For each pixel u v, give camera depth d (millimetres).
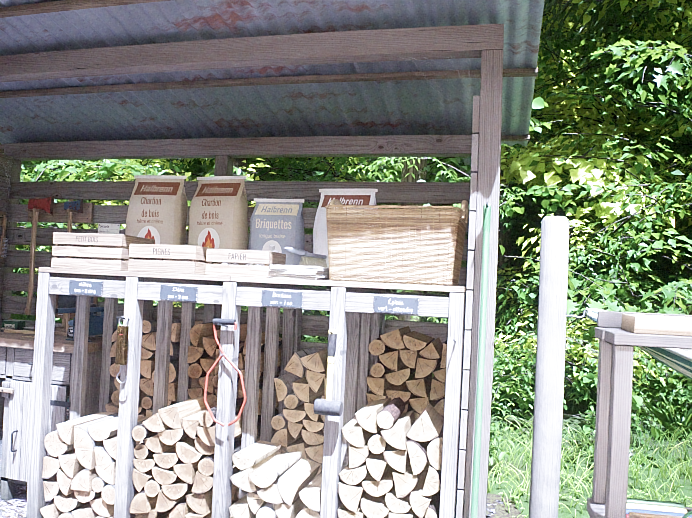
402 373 2753
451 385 2218
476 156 2221
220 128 3462
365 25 2399
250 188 3398
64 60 2675
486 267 2127
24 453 3037
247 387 2692
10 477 3051
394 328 3164
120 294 2569
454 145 3166
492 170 2204
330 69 2748
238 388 2938
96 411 3172
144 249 2597
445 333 3101
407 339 2736
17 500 3099
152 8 2405
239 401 2730
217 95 3073
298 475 2470
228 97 3105
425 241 2311
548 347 2591
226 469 2409
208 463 2451
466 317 2199
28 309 3626
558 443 2577
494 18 2267
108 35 2620
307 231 13153
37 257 3715
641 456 4488
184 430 2496
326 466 2312
